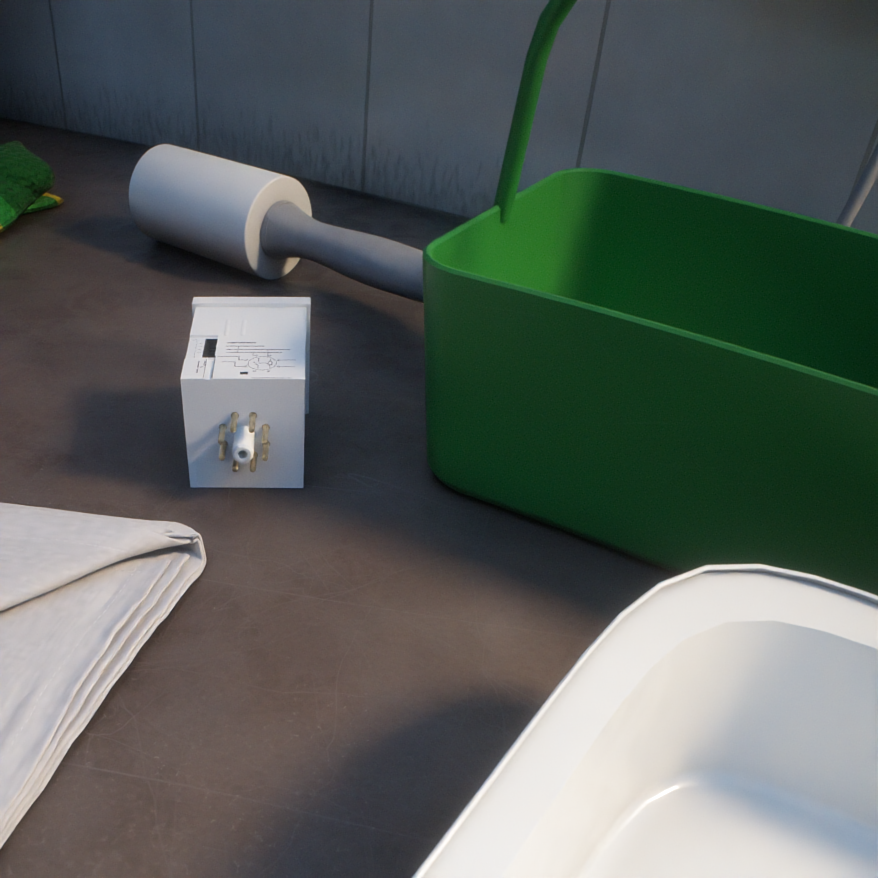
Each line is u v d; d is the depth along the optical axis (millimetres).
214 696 277
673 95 439
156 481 354
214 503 344
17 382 410
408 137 541
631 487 298
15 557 297
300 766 259
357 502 344
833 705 227
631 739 221
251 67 574
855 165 408
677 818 243
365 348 430
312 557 322
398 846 241
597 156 482
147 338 439
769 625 222
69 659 278
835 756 234
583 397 285
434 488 350
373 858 239
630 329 260
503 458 320
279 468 343
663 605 223
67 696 266
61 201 572
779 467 263
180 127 638
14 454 369
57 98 689
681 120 444
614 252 373
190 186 468
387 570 317
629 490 299
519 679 282
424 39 496
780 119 416
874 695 220
